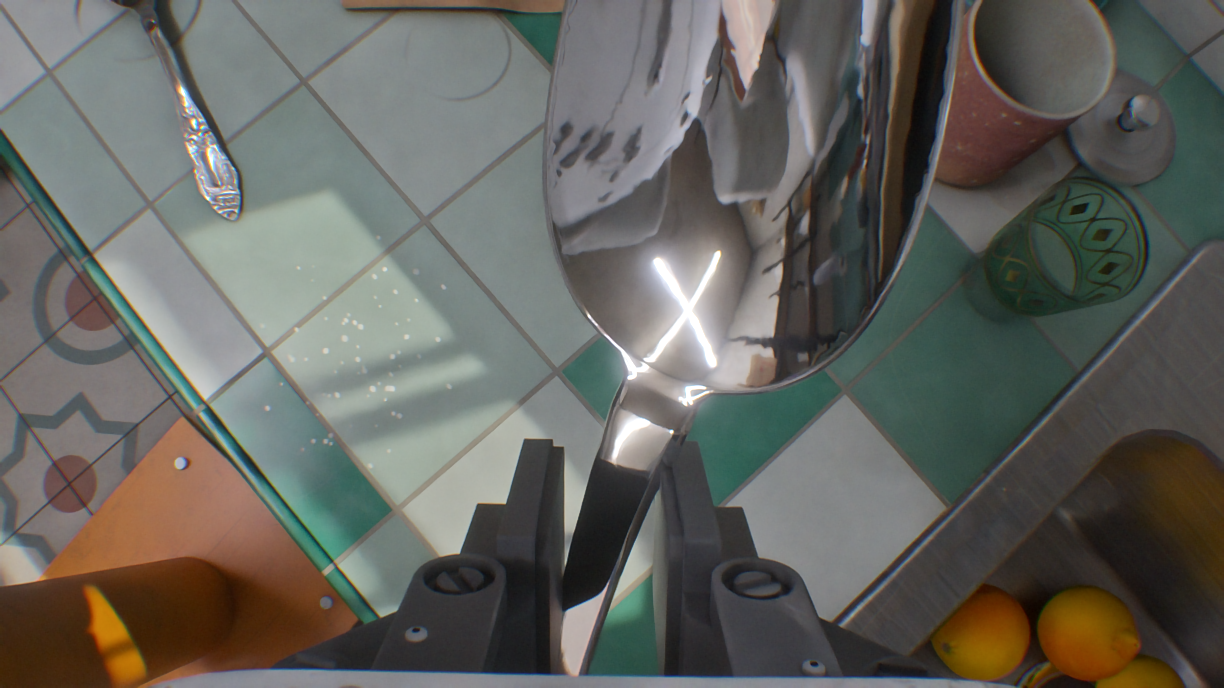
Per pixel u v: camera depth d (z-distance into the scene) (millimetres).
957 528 412
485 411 414
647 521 410
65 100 429
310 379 413
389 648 95
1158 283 441
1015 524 415
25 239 1278
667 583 120
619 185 142
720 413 419
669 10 127
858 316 124
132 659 900
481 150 434
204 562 1195
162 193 423
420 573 111
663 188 141
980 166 403
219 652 1186
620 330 146
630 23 129
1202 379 431
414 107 436
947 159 409
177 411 1249
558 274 426
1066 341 433
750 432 418
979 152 390
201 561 1193
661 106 136
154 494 1216
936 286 434
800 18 121
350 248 423
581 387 418
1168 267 442
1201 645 552
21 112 427
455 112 437
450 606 104
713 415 419
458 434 412
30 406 1239
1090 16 358
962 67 359
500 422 414
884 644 403
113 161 425
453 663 93
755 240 137
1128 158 443
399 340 417
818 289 130
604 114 137
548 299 424
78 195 421
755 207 136
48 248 1278
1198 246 444
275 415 409
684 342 142
